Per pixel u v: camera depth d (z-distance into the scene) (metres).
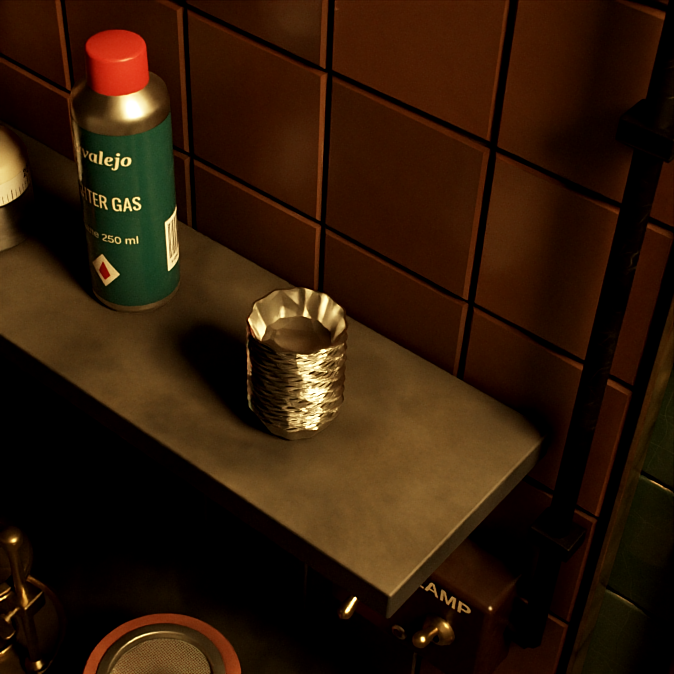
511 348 0.697
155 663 0.893
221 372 0.730
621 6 0.543
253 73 0.713
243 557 1.020
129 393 0.716
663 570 0.738
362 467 0.683
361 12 0.639
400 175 0.681
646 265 0.609
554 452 0.718
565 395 0.689
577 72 0.575
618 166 0.588
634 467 0.688
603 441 0.688
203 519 1.033
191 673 0.888
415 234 0.697
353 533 0.651
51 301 0.768
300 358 0.644
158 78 0.694
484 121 0.626
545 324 0.671
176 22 0.730
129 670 0.928
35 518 1.095
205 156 0.780
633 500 0.723
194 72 0.745
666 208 0.583
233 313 0.766
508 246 0.659
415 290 0.722
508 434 0.703
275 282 0.787
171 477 1.029
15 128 0.896
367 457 0.688
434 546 0.647
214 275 0.790
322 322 0.676
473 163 0.643
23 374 1.102
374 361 0.741
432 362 0.746
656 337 0.631
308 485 0.673
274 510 0.660
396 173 0.682
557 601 0.787
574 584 0.768
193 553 1.074
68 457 1.129
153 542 1.081
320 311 0.676
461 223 0.670
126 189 0.699
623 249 0.586
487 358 0.714
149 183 0.702
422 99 0.644
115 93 0.670
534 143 0.612
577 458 0.681
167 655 0.898
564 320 0.661
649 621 0.770
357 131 0.685
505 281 0.673
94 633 1.015
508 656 0.853
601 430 0.685
